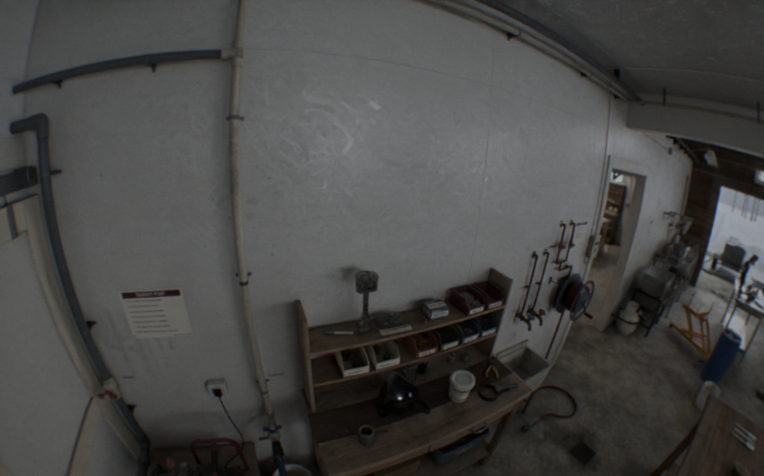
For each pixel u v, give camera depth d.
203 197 0.965
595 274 4.949
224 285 1.087
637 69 1.375
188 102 0.846
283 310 1.224
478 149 1.388
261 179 1.036
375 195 1.241
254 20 0.842
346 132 1.112
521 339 2.119
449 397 1.371
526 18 1.071
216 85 0.869
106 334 0.902
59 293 0.744
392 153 1.215
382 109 1.140
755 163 2.263
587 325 3.312
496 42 1.251
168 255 0.961
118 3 0.591
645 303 2.910
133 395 1.012
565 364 2.636
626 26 0.920
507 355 2.060
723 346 1.597
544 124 1.540
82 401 0.721
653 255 3.545
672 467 0.927
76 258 0.783
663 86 1.444
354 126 1.117
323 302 1.291
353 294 1.341
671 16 0.631
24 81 0.476
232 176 0.914
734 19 0.336
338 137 1.106
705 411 0.810
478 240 1.563
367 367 1.280
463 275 1.595
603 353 2.713
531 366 2.076
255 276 1.131
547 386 2.339
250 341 1.113
